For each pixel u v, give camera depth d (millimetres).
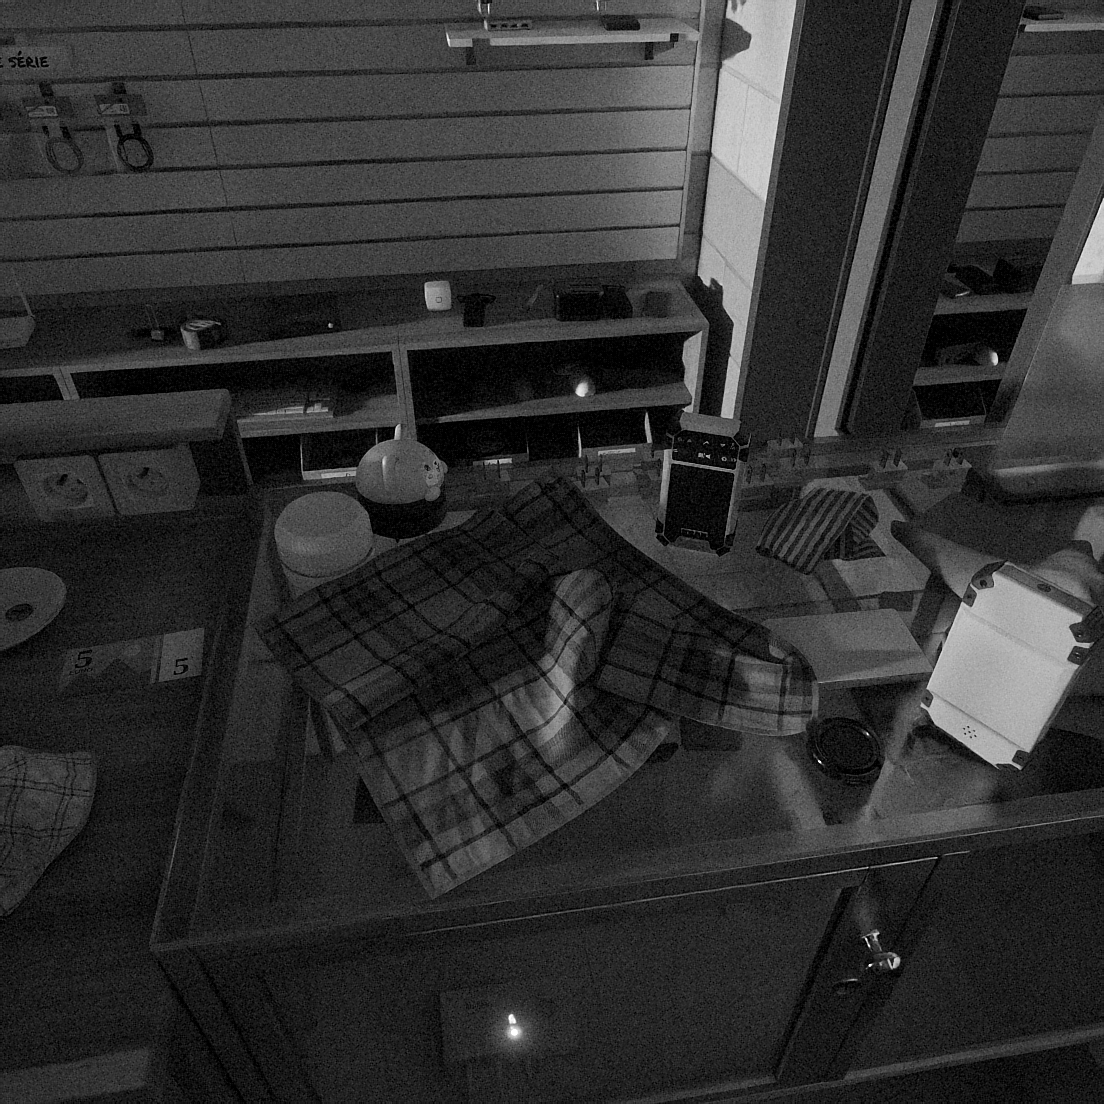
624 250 2420
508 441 2587
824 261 2016
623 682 681
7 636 795
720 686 682
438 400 2360
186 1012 586
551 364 2526
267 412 2290
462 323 2228
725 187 2218
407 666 689
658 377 2463
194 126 2072
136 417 830
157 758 693
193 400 856
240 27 1968
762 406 2246
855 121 1827
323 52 2012
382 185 2215
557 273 2453
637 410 2611
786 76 1784
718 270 2333
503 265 2394
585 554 812
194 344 2092
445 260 2361
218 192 2167
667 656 697
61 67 1950
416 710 665
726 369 2342
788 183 1888
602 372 2382
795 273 2024
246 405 2302
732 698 675
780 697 671
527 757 631
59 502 859
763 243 1987
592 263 2451
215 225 2215
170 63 1980
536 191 2282
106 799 663
